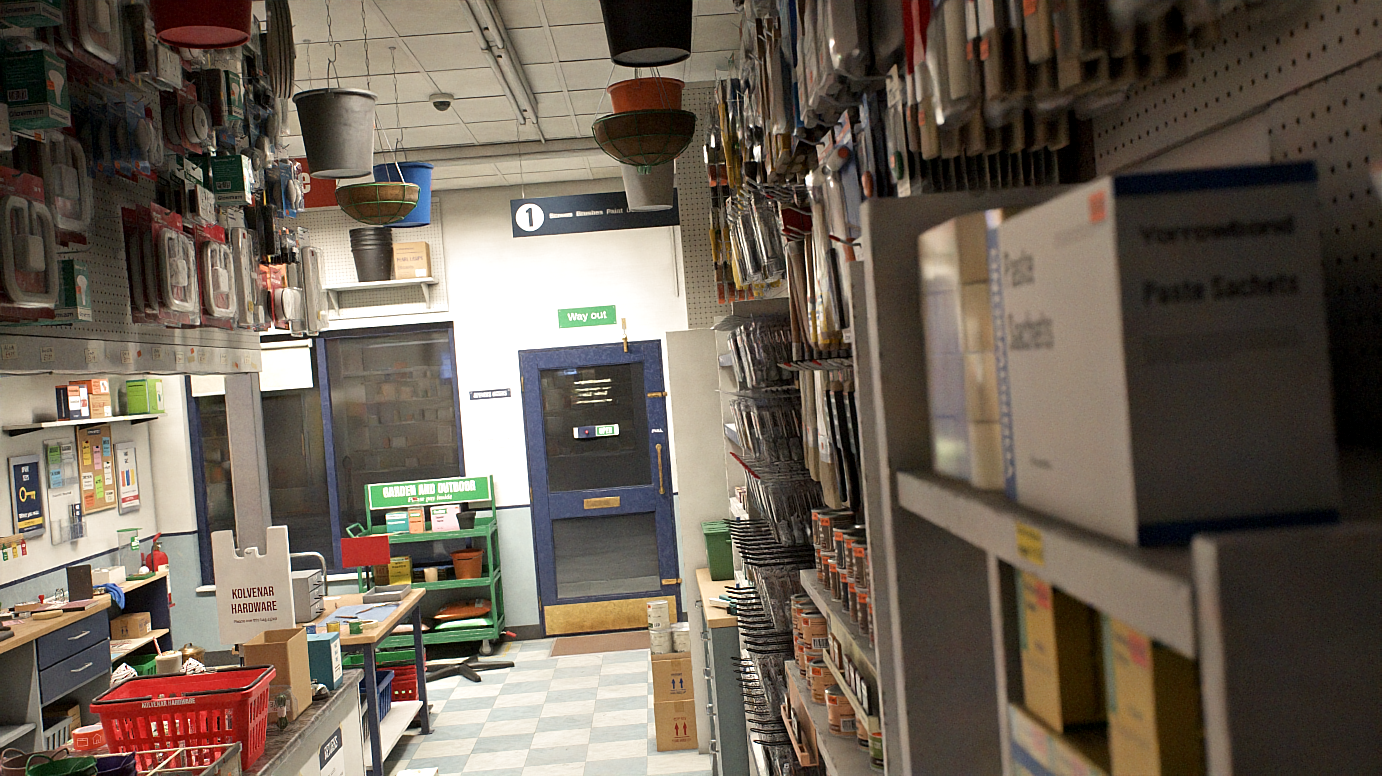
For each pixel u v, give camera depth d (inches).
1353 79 40.21
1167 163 56.62
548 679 318.12
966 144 59.23
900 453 44.88
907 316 44.82
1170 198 24.38
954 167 65.89
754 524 153.02
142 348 142.48
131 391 344.02
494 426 367.51
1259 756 19.76
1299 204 24.43
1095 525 26.78
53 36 109.27
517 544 368.34
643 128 138.84
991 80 47.76
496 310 367.25
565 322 367.72
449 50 215.84
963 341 37.09
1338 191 41.57
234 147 166.03
